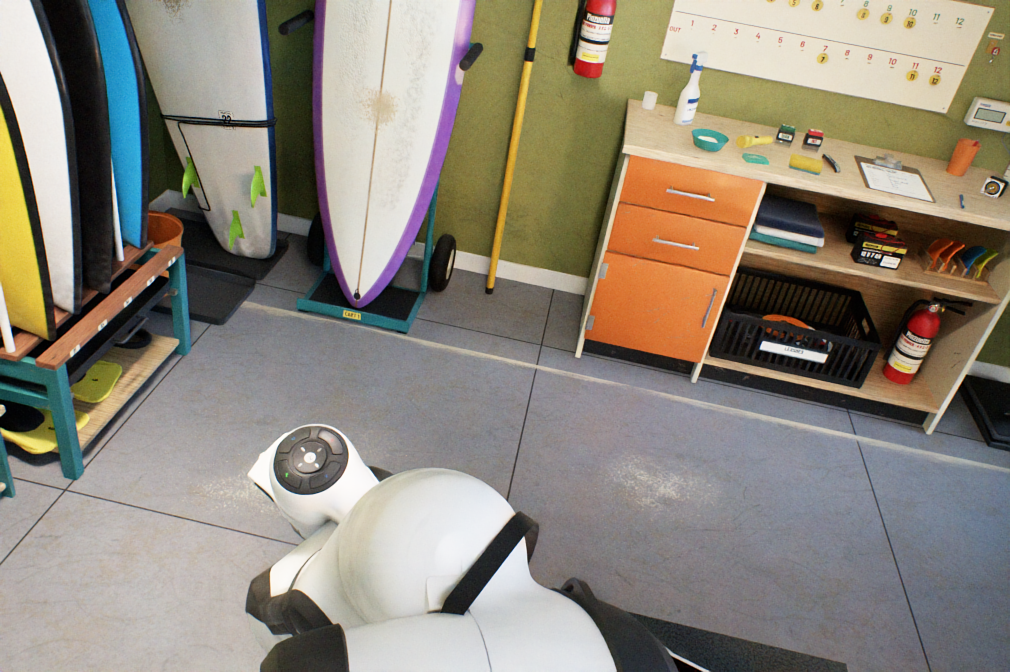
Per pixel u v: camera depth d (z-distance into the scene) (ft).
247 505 7.675
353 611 1.748
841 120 9.970
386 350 10.026
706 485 8.828
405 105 9.308
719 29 9.612
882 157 9.527
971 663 7.366
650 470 8.898
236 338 9.791
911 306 10.005
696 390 10.271
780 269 11.038
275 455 2.431
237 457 8.170
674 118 9.656
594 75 9.856
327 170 9.819
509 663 1.229
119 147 7.907
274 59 10.782
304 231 12.058
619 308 9.931
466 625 1.285
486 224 11.541
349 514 1.757
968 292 9.194
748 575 7.850
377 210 9.899
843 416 10.264
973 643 7.559
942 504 9.133
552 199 11.168
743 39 9.625
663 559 7.863
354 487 2.414
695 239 9.292
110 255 7.606
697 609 7.424
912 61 9.441
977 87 9.513
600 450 9.053
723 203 9.009
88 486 7.590
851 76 9.639
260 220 10.753
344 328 10.285
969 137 9.822
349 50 9.141
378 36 9.014
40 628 6.355
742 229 9.132
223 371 9.246
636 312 9.921
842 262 9.370
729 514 8.508
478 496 1.498
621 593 7.450
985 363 11.332
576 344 10.744
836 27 9.387
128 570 6.902
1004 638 7.662
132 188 8.134
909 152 10.034
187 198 12.098
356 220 9.996
